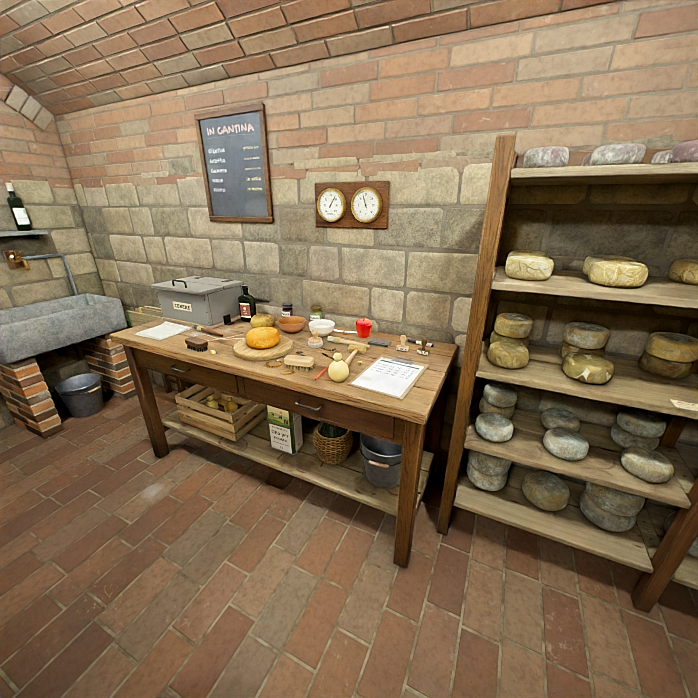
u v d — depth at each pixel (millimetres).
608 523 1346
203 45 1534
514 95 1214
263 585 1401
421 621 1280
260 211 1857
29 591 1368
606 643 1210
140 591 1374
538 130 1221
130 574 1438
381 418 1225
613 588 1389
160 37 1549
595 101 1127
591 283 1090
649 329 1288
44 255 2406
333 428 1660
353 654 1182
